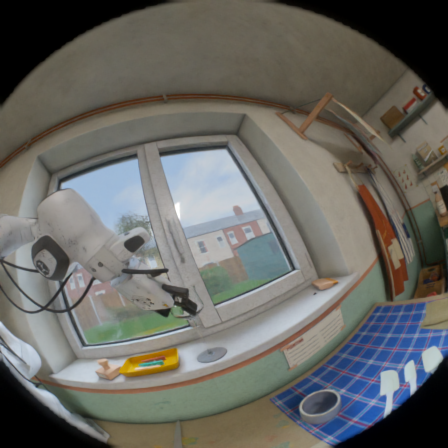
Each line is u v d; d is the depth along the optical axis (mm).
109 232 216
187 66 456
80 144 466
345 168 713
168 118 582
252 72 573
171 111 565
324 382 217
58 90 202
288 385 273
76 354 287
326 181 621
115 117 488
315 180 597
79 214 170
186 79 551
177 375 237
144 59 318
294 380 287
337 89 684
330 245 545
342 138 1015
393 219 701
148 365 278
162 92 594
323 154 723
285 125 740
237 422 156
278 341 316
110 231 221
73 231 162
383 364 141
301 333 363
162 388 228
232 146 766
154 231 545
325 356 345
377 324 323
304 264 617
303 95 804
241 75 593
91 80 288
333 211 559
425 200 739
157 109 555
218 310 483
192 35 234
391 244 520
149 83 495
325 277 601
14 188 256
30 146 322
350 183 699
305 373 300
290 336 354
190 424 155
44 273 150
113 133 522
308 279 622
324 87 687
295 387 250
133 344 388
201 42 297
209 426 146
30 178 313
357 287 468
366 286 484
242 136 808
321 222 560
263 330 380
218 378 274
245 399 251
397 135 761
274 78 632
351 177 656
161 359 314
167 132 670
